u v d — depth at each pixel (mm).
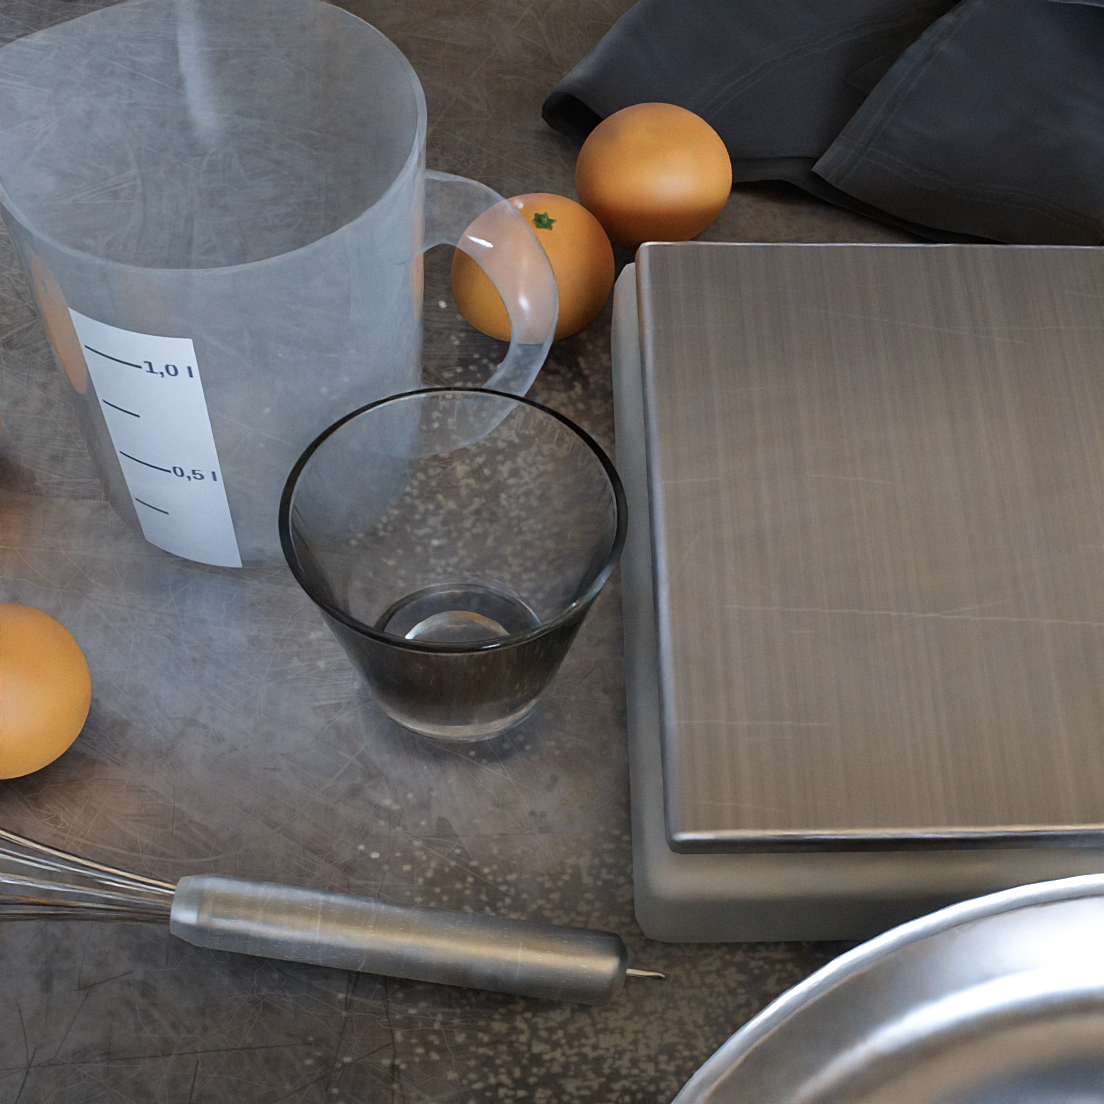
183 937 554
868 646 549
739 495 575
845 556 564
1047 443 586
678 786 527
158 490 603
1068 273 620
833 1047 482
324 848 589
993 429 588
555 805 598
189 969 569
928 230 712
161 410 561
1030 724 537
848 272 618
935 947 468
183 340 529
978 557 565
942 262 621
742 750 532
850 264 620
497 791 600
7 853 549
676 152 667
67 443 664
